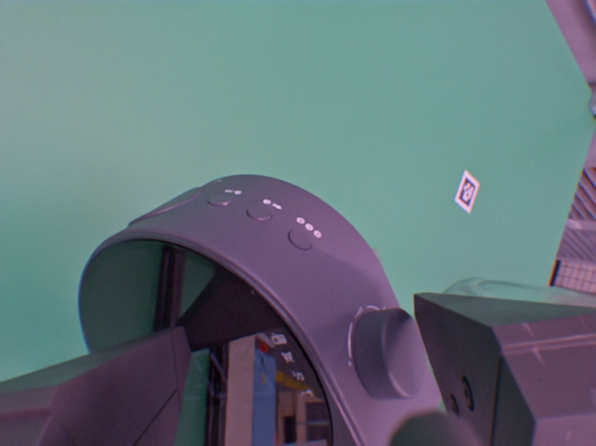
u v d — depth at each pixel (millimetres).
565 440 85
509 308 116
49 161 318
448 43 586
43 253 324
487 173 689
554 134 814
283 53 429
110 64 335
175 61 365
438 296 163
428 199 604
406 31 532
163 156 369
